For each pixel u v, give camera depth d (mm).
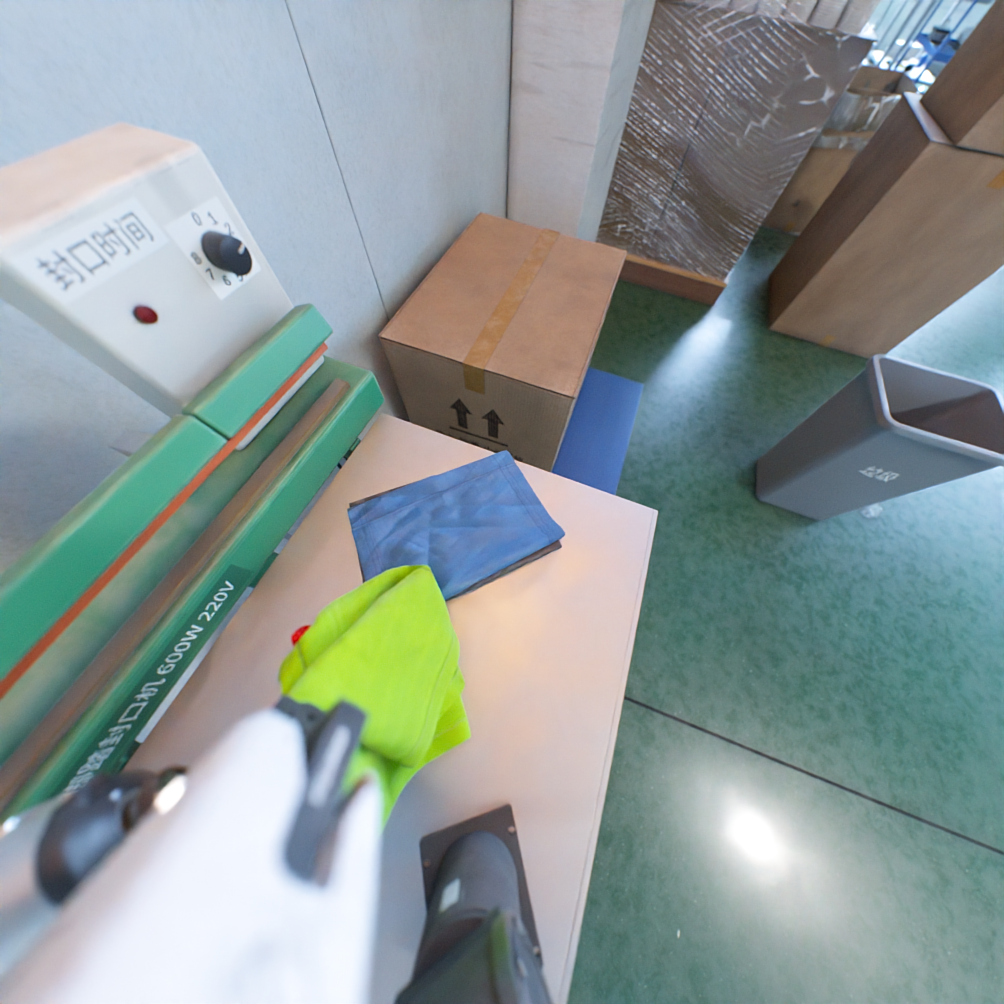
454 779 265
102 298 199
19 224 166
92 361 242
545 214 1179
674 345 1638
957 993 731
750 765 893
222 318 264
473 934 166
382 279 726
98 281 195
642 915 753
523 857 247
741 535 1199
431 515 355
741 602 1090
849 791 882
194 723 269
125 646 237
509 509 364
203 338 257
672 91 1247
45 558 185
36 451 335
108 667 231
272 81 416
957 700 1001
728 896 776
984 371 1712
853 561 1183
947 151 1096
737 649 1024
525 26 844
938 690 1010
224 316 265
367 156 583
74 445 360
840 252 1393
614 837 809
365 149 575
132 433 265
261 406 271
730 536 1194
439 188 804
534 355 669
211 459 247
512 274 786
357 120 542
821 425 1042
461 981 136
